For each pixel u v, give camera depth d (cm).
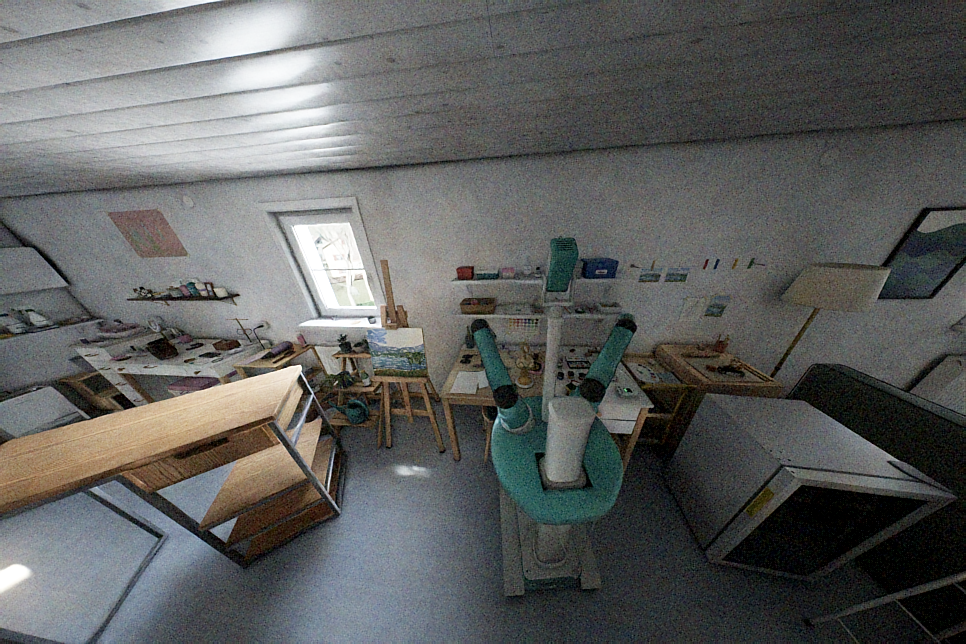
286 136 96.8
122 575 118.4
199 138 95.7
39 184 152.9
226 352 203.1
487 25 48.5
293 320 211.4
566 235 151.5
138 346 215.5
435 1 43.0
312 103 73.9
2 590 114.9
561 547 92.8
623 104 82.4
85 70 56.2
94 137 90.7
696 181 130.6
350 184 151.8
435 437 190.8
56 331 220.5
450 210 152.3
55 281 210.4
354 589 110.5
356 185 151.6
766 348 172.6
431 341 204.9
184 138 94.8
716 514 110.2
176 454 96.4
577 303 172.8
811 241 137.8
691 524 126.3
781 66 65.4
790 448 88.6
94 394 229.9
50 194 179.5
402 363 154.4
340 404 192.6
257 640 97.5
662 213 139.7
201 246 186.0
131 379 207.8
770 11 47.9
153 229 183.6
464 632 97.3
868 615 97.4
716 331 170.8
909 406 99.3
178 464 88.4
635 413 129.5
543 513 65.4
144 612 106.2
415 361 152.7
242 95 68.4
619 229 146.4
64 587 115.1
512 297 176.4
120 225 185.2
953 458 88.7
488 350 90.5
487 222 153.2
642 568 113.4
